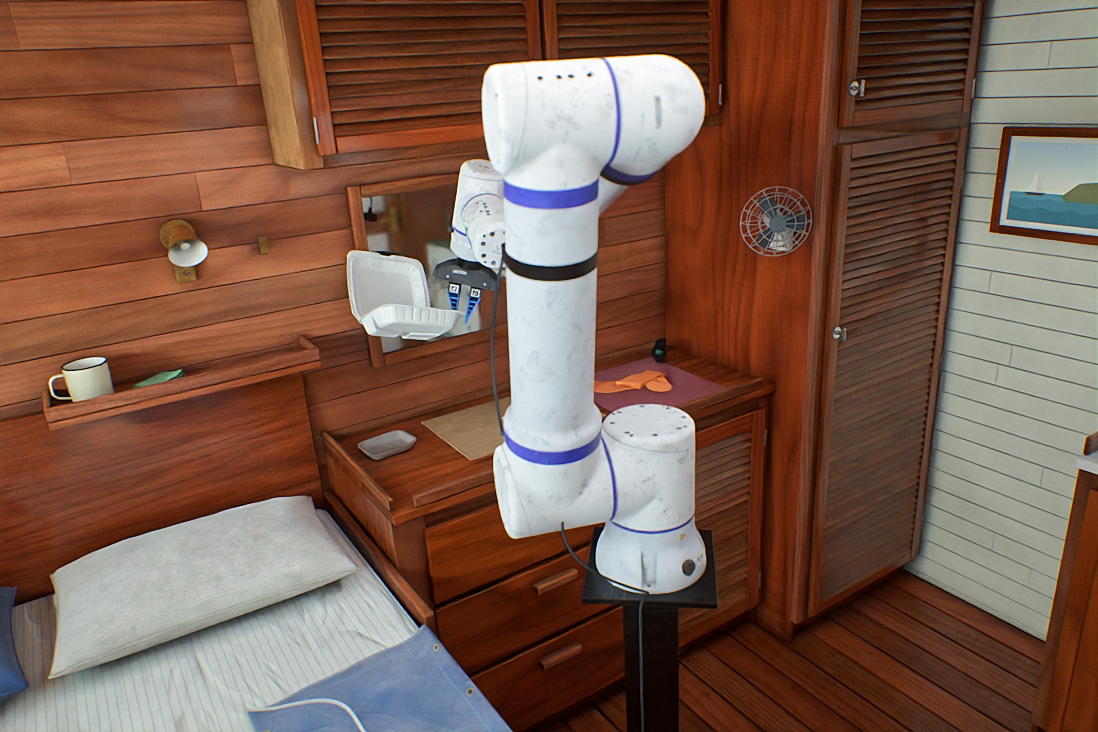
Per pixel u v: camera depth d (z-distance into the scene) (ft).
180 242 5.685
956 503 8.676
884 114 6.764
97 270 5.722
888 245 7.320
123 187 5.674
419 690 4.790
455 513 6.095
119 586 5.337
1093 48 6.591
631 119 3.264
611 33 6.471
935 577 9.132
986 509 8.393
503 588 6.467
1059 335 7.355
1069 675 6.388
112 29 5.393
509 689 6.802
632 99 3.244
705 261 8.080
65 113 5.375
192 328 6.178
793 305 7.240
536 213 3.405
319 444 7.004
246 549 5.655
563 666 7.089
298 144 5.521
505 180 3.458
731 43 7.129
